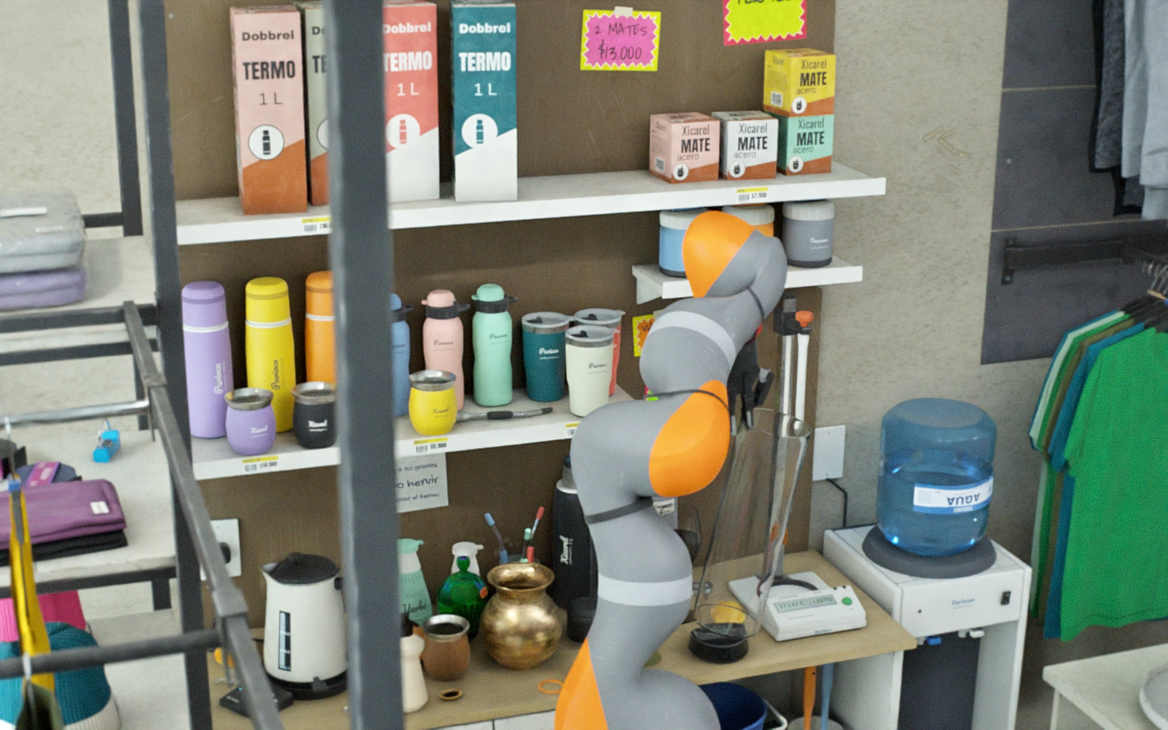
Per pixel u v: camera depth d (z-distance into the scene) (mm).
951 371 3651
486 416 3142
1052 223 3619
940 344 3621
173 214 2143
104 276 2443
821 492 3635
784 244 3327
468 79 2929
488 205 2944
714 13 3219
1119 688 3410
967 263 3583
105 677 2475
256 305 3001
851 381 3576
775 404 3352
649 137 3252
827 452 3600
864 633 3292
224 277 3068
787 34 3280
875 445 3644
